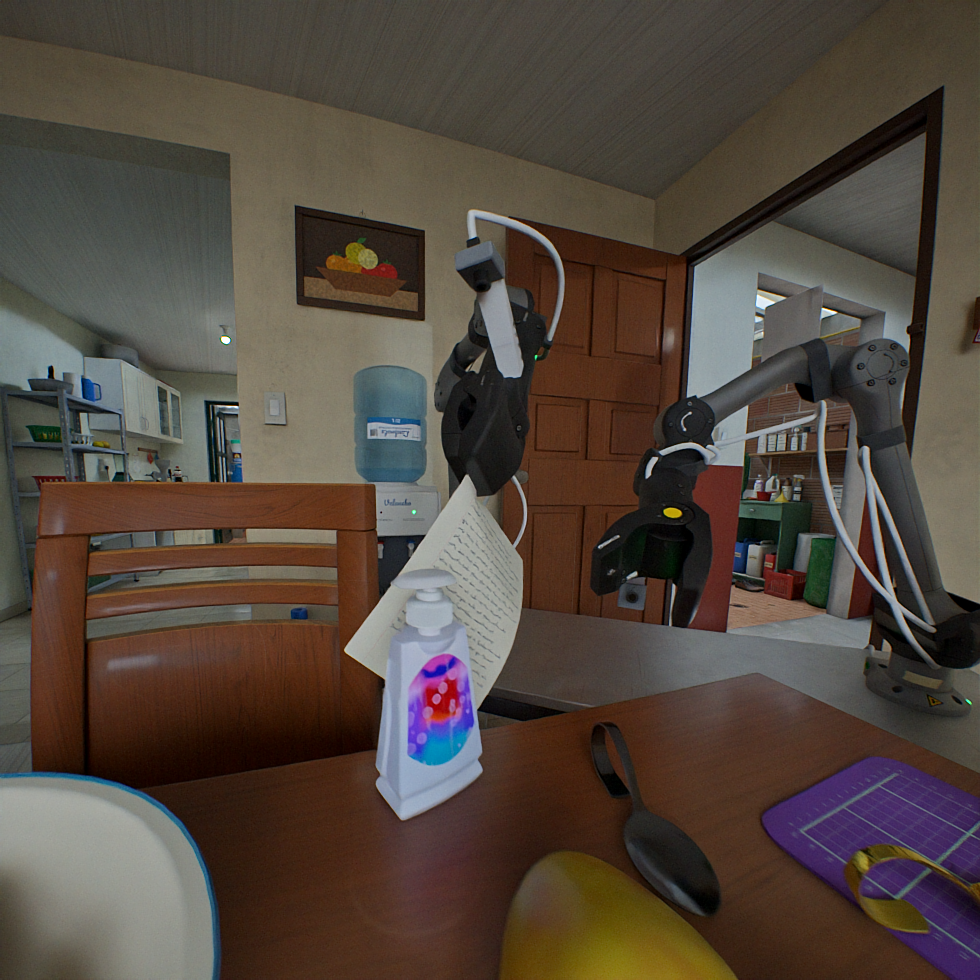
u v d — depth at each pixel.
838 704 0.503
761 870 0.222
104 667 0.474
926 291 1.014
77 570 0.460
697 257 1.760
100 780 0.197
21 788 0.190
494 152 1.660
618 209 1.875
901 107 1.028
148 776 0.489
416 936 0.189
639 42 1.199
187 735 0.510
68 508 0.461
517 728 0.362
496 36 1.197
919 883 0.206
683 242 1.782
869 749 0.326
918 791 0.274
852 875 0.191
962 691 0.527
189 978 0.117
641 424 1.804
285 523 0.557
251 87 1.361
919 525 0.477
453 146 1.605
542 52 1.244
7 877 0.174
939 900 0.196
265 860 0.227
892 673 0.524
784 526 3.602
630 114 1.462
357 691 0.523
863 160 1.154
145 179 1.792
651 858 0.229
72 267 2.538
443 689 0.272
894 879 0.209
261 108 1.381
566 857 0.172
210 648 0.530
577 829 0.253
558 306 0.453
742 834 0.247
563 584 1.798
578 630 0.770
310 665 0.545
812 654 0.659
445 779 0.274
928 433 1.032
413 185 1.578
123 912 0.157
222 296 3.019
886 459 0.479
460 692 0.283
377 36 1.199
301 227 1.453
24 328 2.842
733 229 1.553
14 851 0.178
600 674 0.591
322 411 1.586
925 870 0.213
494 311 0.387
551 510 1.741
